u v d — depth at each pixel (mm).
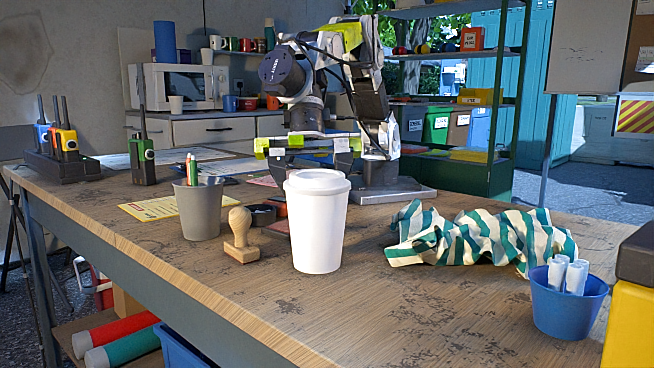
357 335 442
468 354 412
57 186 1078
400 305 503
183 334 709
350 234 744
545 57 5105
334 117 680
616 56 2531
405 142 3643
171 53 2333
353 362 398
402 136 3974
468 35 2821
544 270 482
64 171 1091
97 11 2451
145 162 1070
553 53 2757
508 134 5543
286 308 494
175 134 2249
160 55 2320
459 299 519
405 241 622
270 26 3123
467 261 601
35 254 1391
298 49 655
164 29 2291
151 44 2622
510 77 5422
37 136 1250
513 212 667
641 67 2450
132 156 1074
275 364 536
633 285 291
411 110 3959
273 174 620
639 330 288
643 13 2398
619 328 297
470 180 2837
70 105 2425
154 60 2558
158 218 819
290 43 665
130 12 2584
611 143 5801
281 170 622
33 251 1386
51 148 1154
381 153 1041
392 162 994
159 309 762
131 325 1370
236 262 622
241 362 593
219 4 3003
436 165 2994
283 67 600
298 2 3512
